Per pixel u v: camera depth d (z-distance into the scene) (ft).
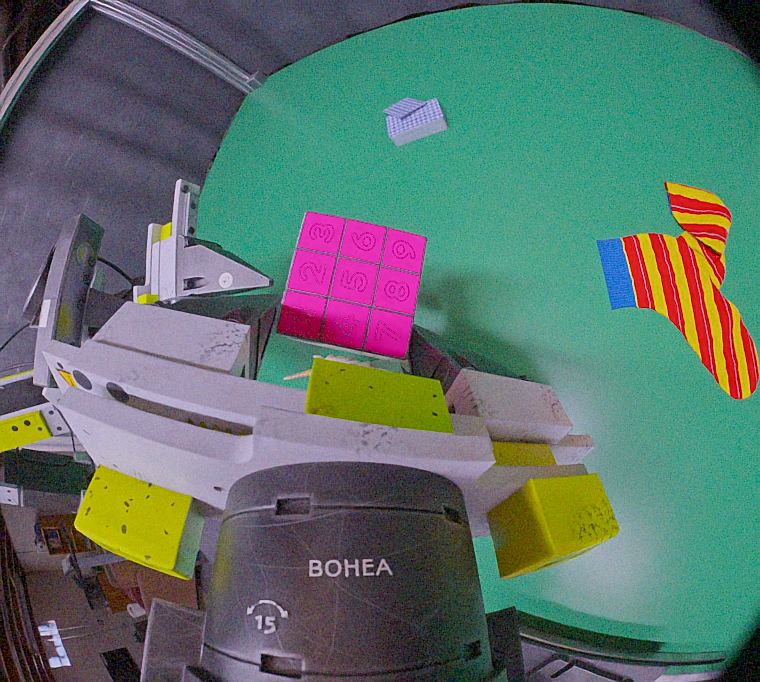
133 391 0.176
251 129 1.838
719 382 0.389
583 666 0.324
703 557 0.289
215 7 1.076
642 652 0.275
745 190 0.270
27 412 0.527
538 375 0.738
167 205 1.980
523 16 0.733
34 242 1.164
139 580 4.055
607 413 0.609
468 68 0.914
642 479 0.511
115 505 0.167
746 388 0.314
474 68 0.898
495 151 0.850
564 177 0.713
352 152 1.216
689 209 0.444
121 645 5.997
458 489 0.180
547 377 0.723
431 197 0.978
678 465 0.446
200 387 0.192
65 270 0.444
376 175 1.124
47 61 0.602
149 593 4.104
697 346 0.448
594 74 0.593
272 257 1.419
